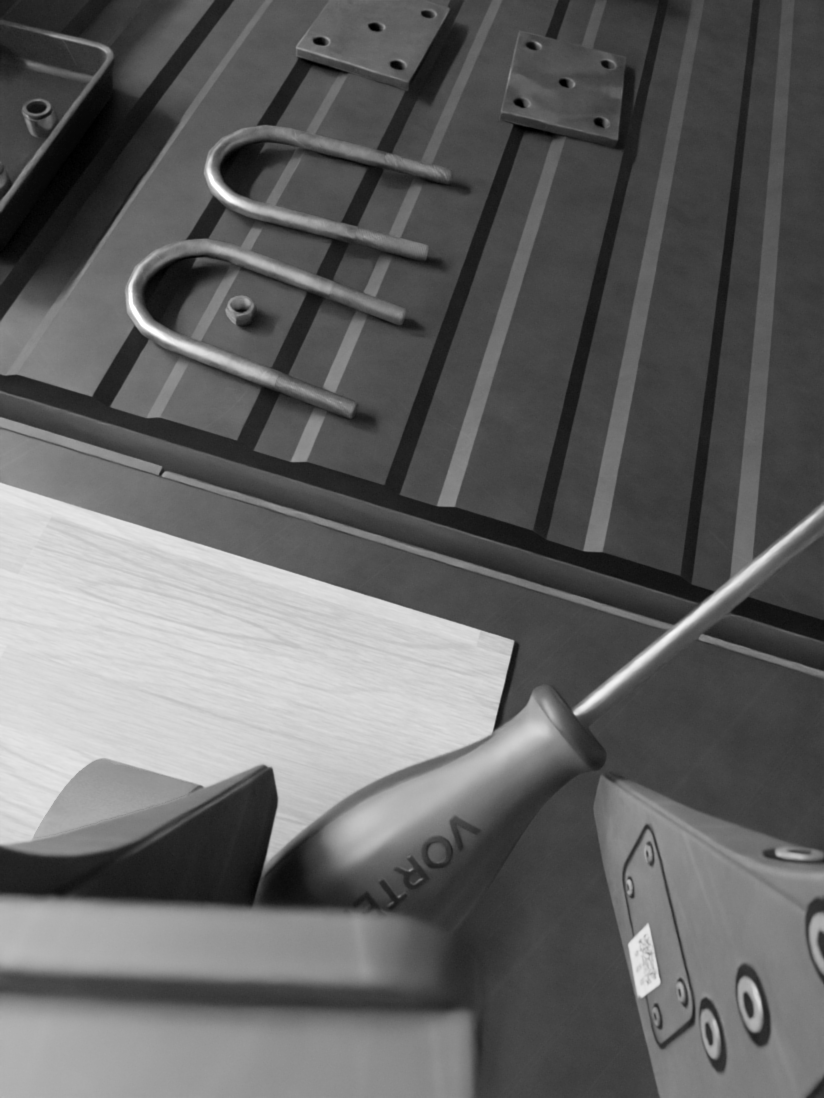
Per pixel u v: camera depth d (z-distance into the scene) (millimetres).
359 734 446
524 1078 386
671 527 537
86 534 476
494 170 669
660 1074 111
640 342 607
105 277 566
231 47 708
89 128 630
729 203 693
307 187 632
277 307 574
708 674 493
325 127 666
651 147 723
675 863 104
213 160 612
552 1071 389
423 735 451
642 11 811
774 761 474
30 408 563
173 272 579
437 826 132
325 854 136
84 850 80
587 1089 387
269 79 684
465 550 577
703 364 605
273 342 560
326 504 572
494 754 138
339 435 534
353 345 569
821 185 723
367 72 697
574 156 692
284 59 699
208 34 712
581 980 409
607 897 428
